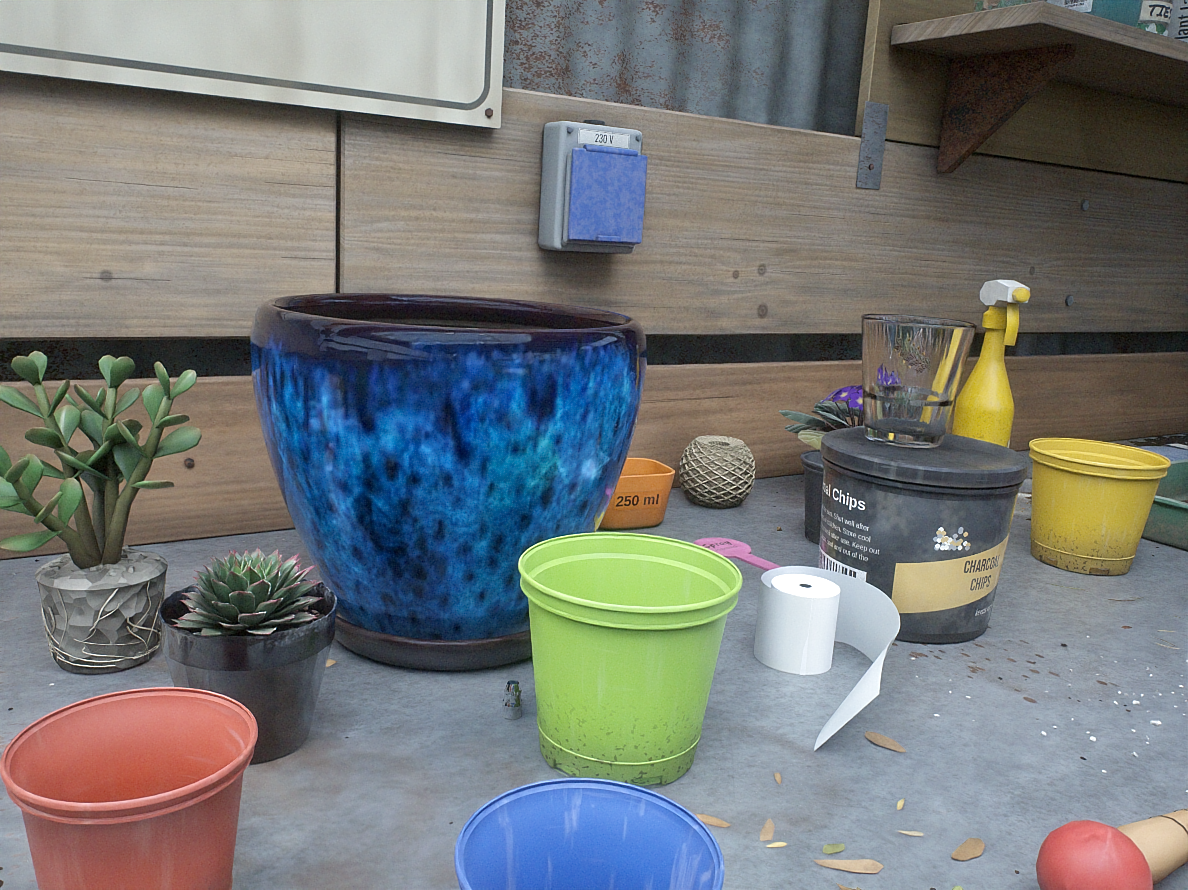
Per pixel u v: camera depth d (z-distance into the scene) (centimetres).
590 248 99.8
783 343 135.7
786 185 116.7
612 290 107.0
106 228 80.2
